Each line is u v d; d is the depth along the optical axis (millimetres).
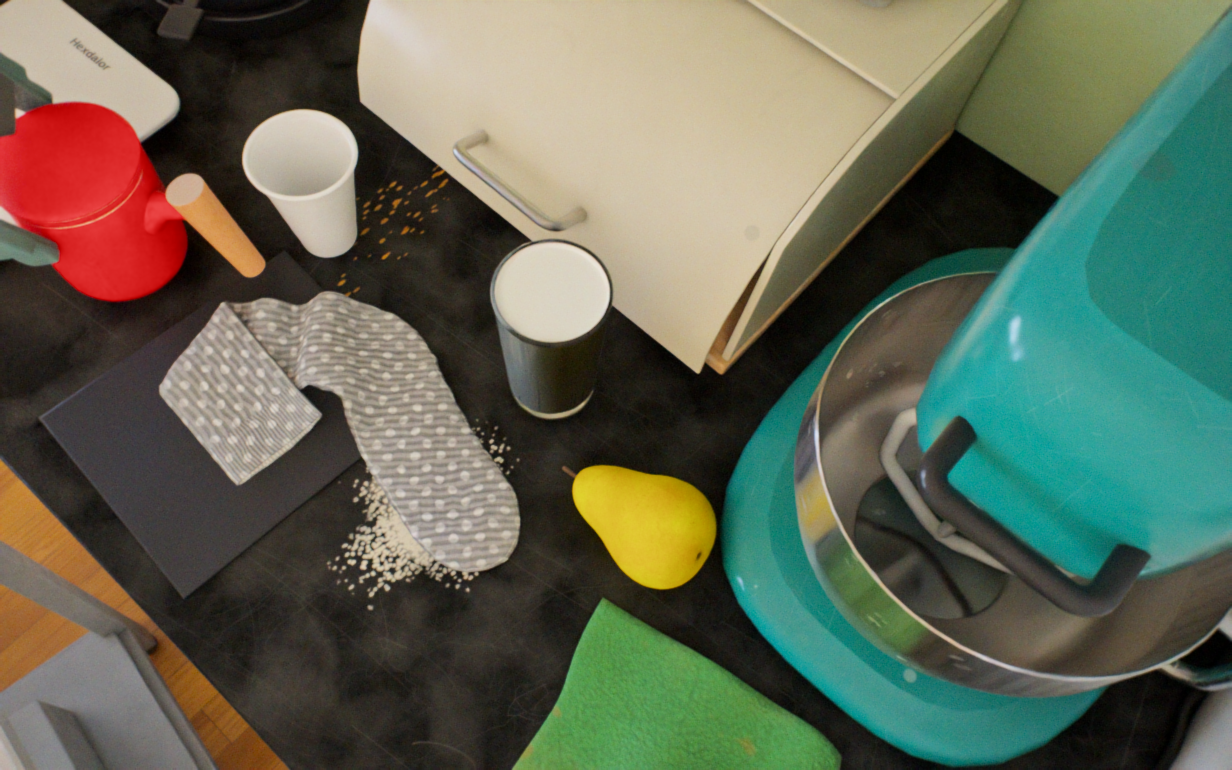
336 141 696
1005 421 369
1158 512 348
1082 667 529
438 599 641
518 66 678
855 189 661
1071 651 555
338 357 689
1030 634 576
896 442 562
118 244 655
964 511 371
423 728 608
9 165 628
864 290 752
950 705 591
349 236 733
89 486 665
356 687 616
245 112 801
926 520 600
